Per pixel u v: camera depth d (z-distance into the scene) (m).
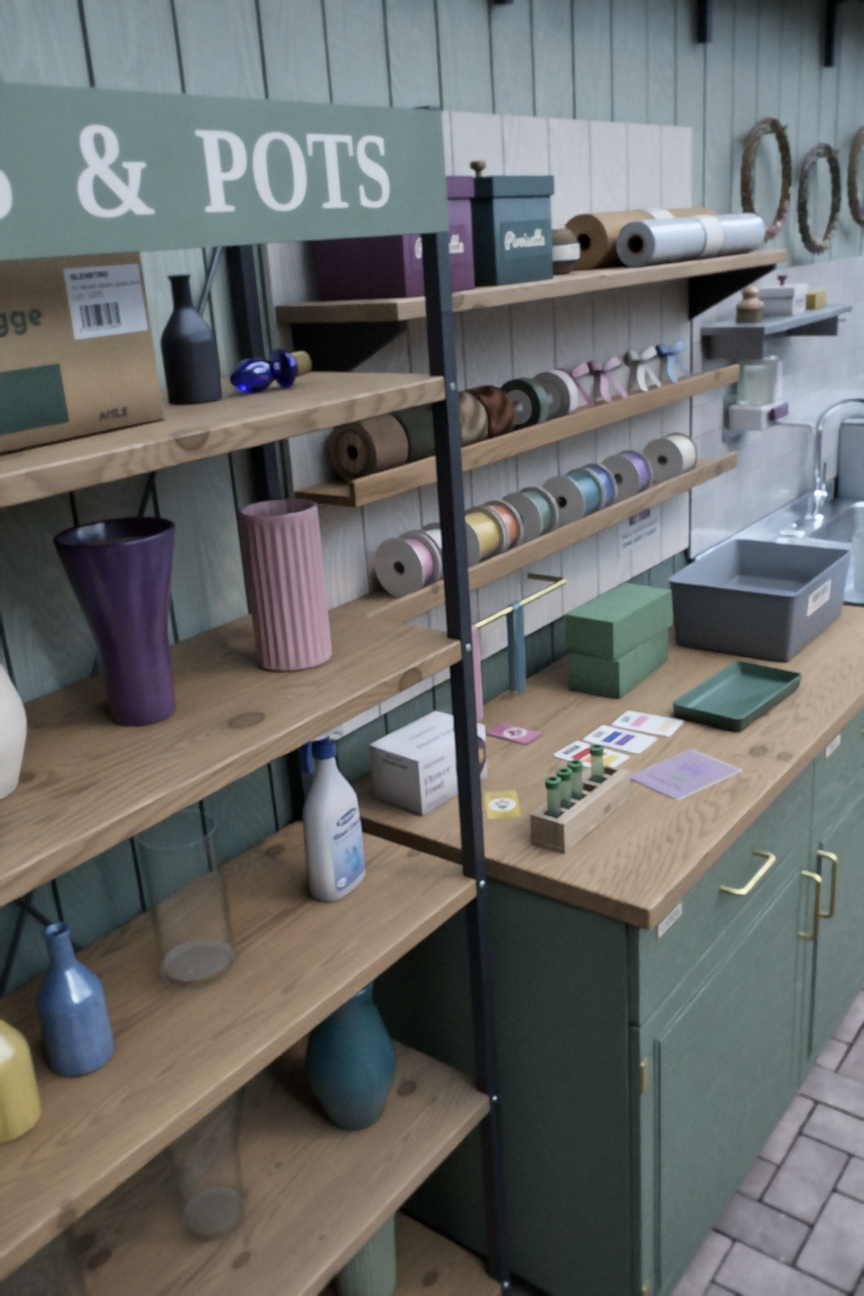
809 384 3.303
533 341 2.129
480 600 2.120
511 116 1.969
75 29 1.319
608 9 2.195
